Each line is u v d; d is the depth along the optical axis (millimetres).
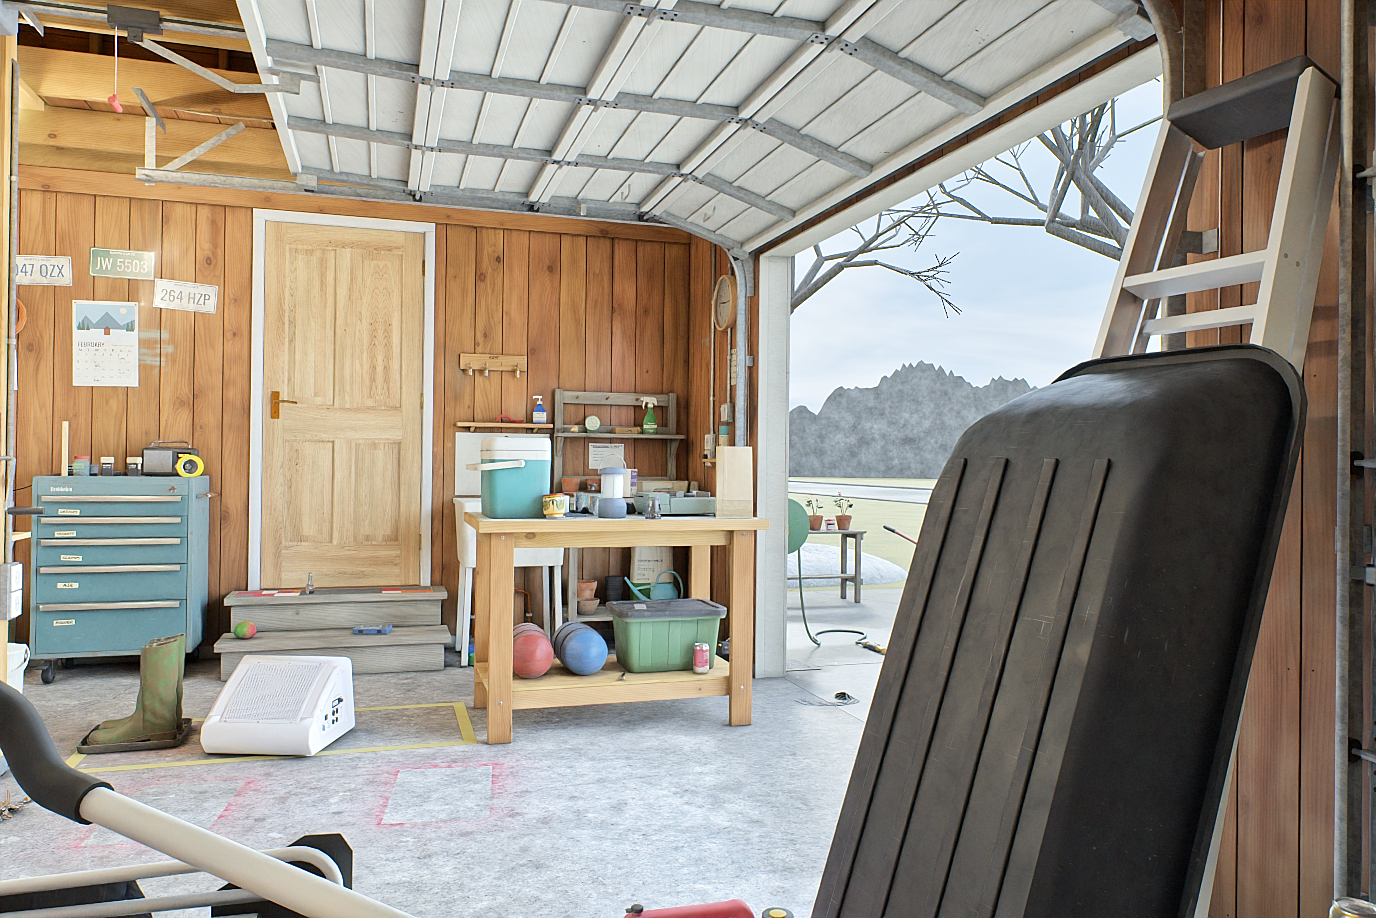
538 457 3881
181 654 3811
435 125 3535
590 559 5869
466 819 2945
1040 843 1451
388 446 5529
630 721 4075
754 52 2949
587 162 3955
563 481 5623
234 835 2800
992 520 1773
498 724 3729
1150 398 1637
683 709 4282
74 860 2614
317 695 3623
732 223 4600
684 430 6049
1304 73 1851
